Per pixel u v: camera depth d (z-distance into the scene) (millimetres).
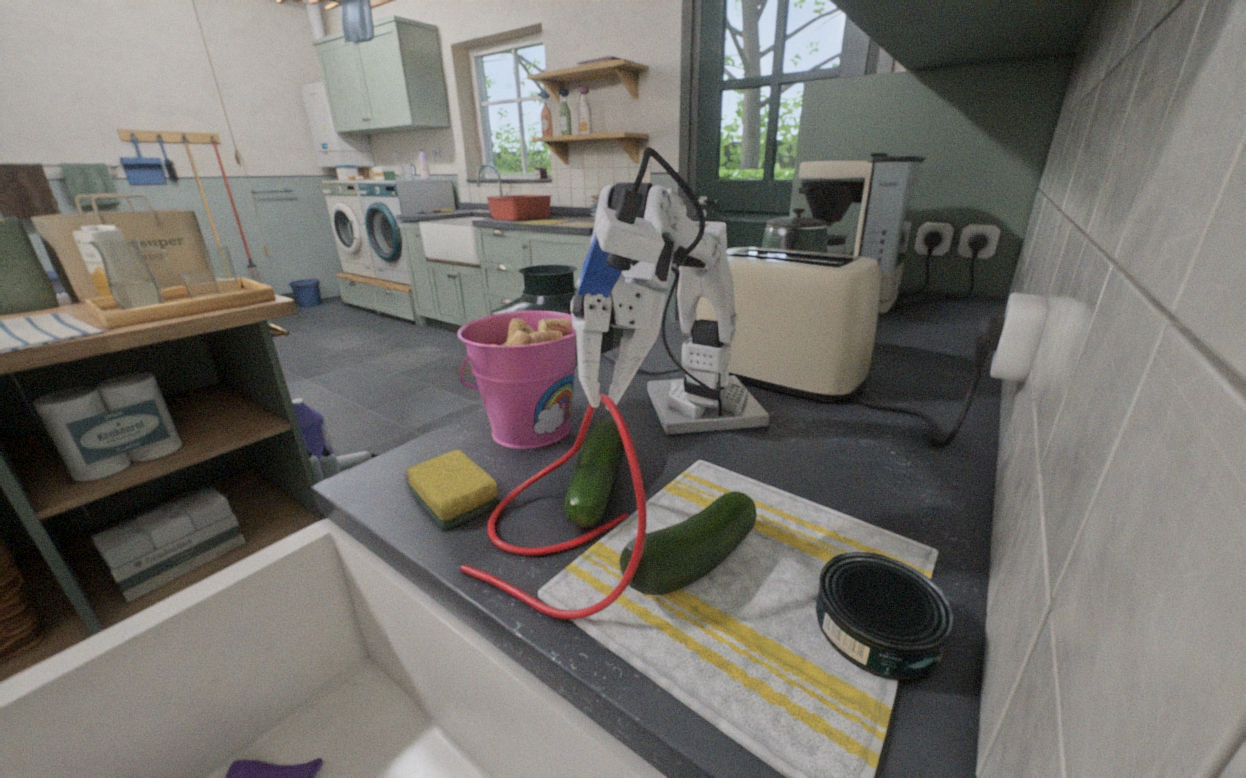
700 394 606
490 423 622
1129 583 148
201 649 451
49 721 378
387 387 3063
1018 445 434
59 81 3544
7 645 1227
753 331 741
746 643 351
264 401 1665
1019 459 409
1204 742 97
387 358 3543
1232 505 108
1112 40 519
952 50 1032
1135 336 202
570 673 337
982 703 306
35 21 3406
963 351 915
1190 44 234
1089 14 796
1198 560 115
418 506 506
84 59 3615
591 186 3512
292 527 1688
